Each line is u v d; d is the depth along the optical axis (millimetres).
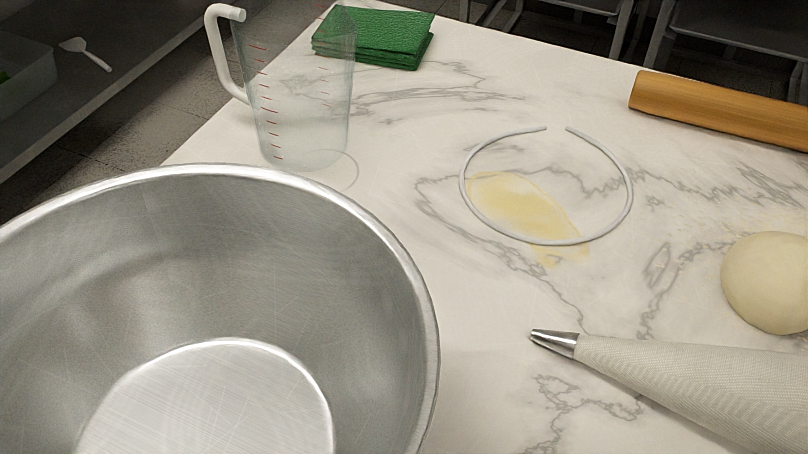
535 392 523
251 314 544
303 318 531
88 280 508
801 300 537
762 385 461
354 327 503
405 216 649
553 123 748
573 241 623
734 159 711
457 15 2600
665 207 661
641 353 505
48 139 1792
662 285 596
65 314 500
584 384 528
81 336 506
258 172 498
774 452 462
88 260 503
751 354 481
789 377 459
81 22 2156
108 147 2054
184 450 486
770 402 455
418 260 612
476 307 577
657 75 736
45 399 480
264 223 520
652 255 619
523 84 797
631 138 732
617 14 1831
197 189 506
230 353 541
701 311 577
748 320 563
